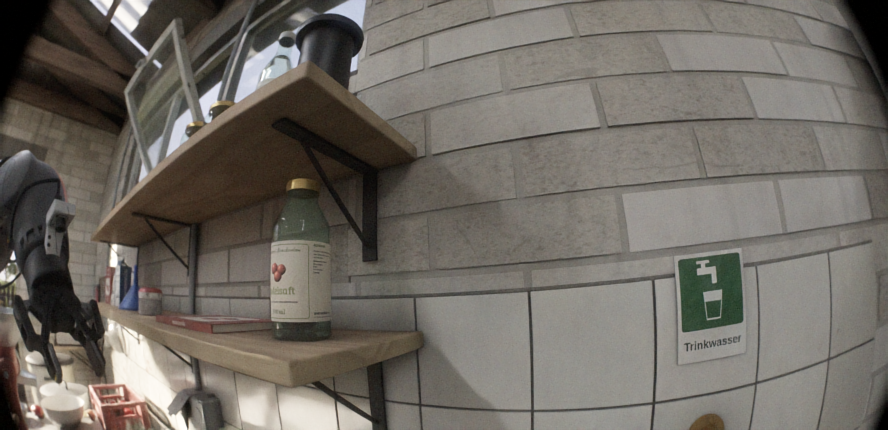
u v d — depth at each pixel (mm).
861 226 195
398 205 475
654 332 322
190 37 1161
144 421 669
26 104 672
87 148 1379
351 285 486
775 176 279
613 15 386
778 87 273
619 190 367
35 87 698
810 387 208
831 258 219
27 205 148
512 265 406
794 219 260
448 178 451
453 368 402
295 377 212
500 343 385
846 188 212
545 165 403
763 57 282
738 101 303
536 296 378
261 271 570
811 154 247
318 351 258
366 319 458
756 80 290
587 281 368
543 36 425
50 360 122
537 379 363
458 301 412
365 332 418
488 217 422
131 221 587
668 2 351
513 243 406
